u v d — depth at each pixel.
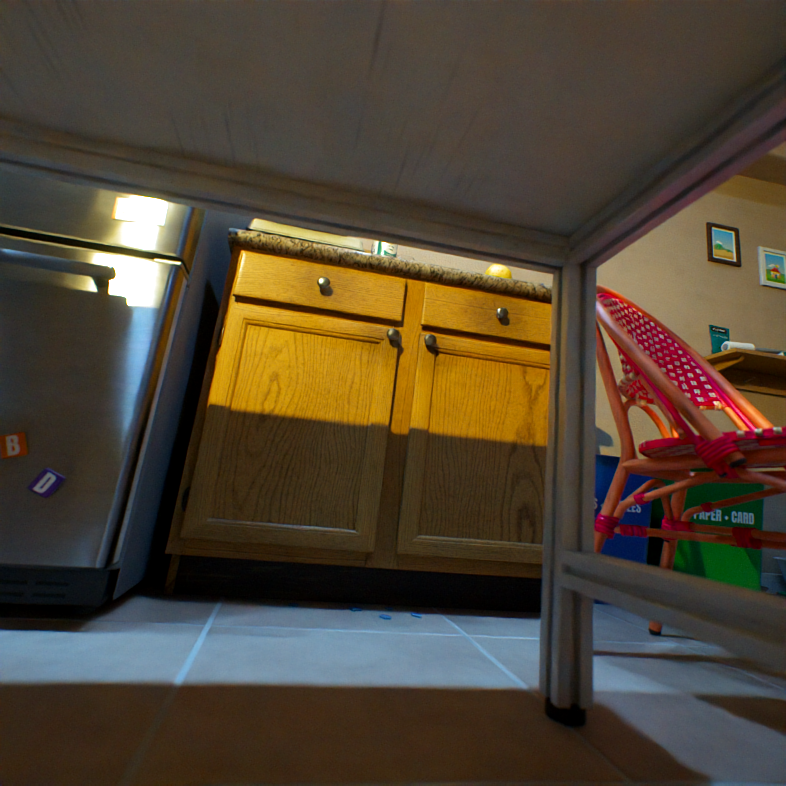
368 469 1.112
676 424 0.830
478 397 1.219
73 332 0.862
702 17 0.423
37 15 0.483
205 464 1.042
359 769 0.472
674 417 0.825
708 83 0.484
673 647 1.018
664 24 0.431
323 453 1.108
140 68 0.531
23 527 0.779
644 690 0.756
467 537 1.133
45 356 0.843
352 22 0.454
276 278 1.171
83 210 0.915
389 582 1.157
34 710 0.530
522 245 0.760
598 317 0.962
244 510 1.046
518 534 1.160
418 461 1.140
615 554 1.427
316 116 0.575
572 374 0.726
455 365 1.226
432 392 1.197
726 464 0.774
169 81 0.544
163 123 0.611
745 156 0.513
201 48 0.498
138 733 0.501
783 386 2.193
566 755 0.538
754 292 2.310
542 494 1.196
